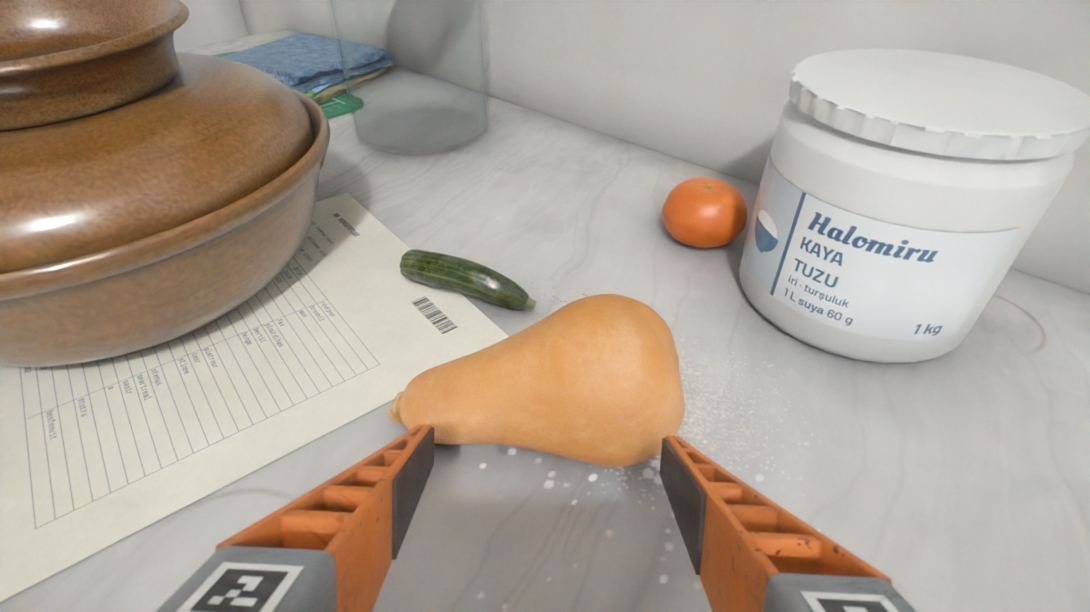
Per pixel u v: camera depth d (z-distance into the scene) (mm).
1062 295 327
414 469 143
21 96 227
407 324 308
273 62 587
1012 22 299
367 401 264
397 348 293
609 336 201
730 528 108
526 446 223
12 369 282
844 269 258
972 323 278
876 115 223
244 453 242
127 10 308
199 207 244
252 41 783
